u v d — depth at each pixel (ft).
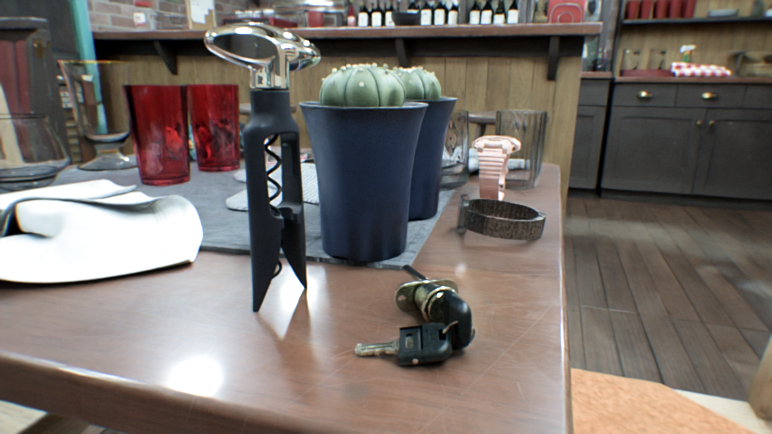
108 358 0.848
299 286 1.141
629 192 12.193
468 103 7.471
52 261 1.212
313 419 0.702
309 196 1.847
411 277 1.200
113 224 1.421
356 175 1.172
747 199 11.469
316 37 7.452
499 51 7.119
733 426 2.118
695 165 11.459
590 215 10.926
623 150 11.857
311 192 1.894
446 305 0.915
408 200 1.287
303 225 1.043
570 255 8.452
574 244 9.012
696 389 4.859
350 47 7.770
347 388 0.772
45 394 0.843
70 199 1.452
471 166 2.377
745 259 8.374
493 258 1.332
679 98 11.201
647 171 11.820
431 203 1.625
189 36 8.100
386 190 1.199
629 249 8.787
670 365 5.255
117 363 0.833
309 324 0.968
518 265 1.285
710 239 9.390
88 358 0.847
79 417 0.832
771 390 2.162
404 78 1.506
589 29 6.321
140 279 1.171
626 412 2.192
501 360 0.854
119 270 1.198
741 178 11.274
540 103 7.161
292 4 8.995
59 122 6.464
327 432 0.684
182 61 8.793
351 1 13.969
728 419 2.160
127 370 0.814
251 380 0.790
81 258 1.230
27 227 1.323
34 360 0.845
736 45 11.863
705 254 8.600
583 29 6.341
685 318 6.288
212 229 1.506
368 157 1.153
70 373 0.816
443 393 0.763
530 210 1.604
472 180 2.331
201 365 0.829
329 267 1.256
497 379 0.800
